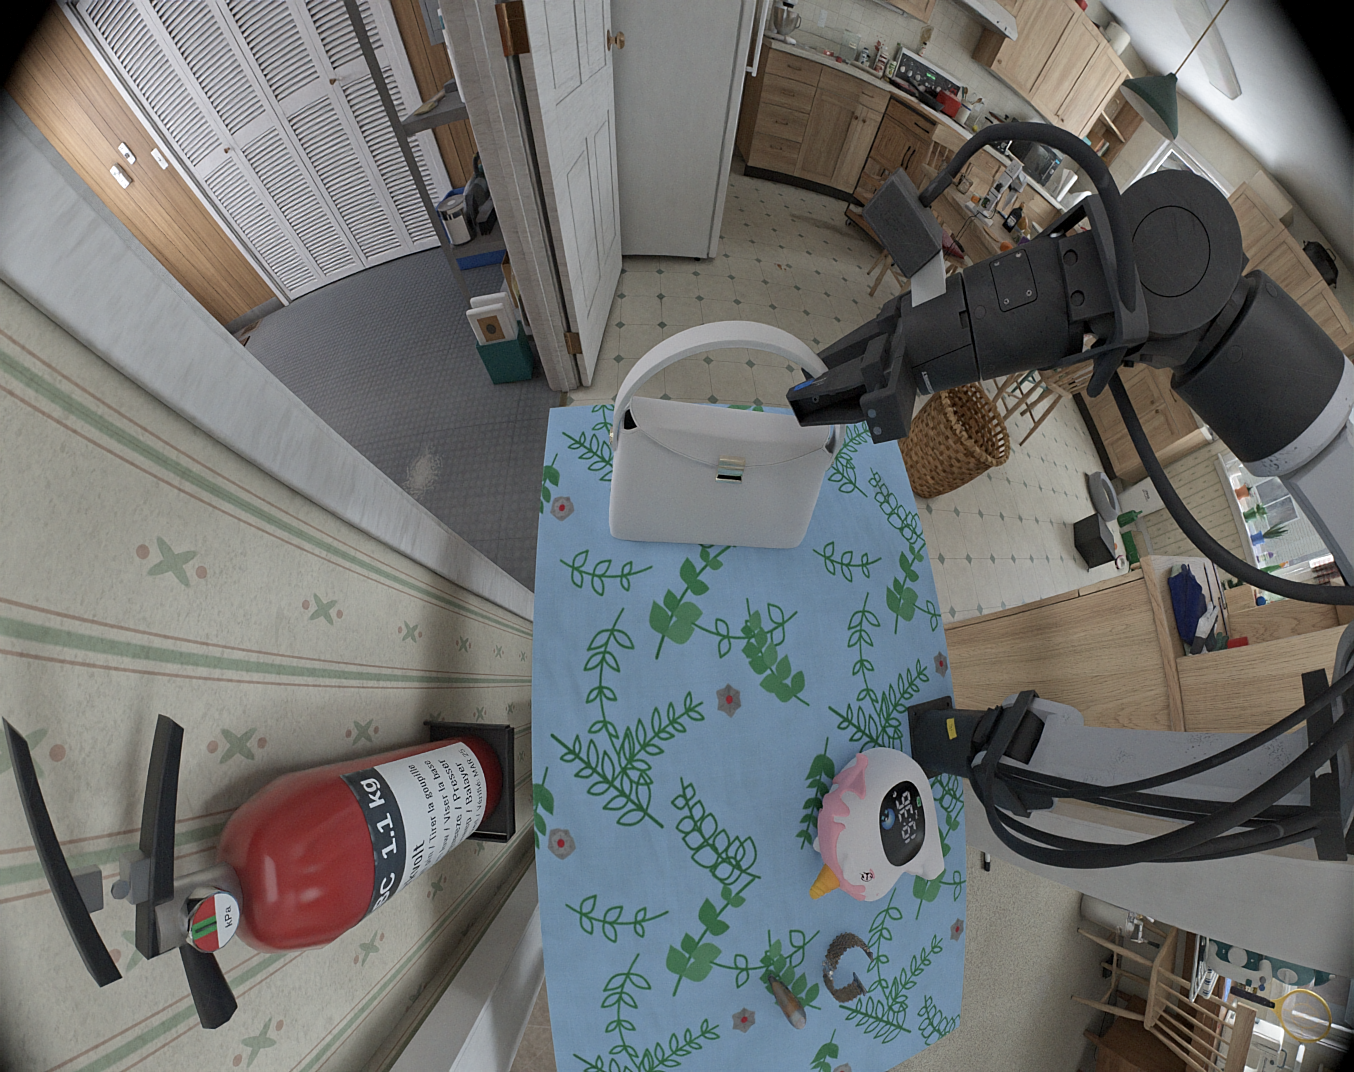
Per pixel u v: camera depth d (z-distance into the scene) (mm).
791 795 322
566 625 349
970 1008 758
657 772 320
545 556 366
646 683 341
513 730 377
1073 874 327
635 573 370
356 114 770
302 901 98
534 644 341
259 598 153
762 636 363
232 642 130
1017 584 1268
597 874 289
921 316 132
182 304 69
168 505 86
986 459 926
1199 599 248
